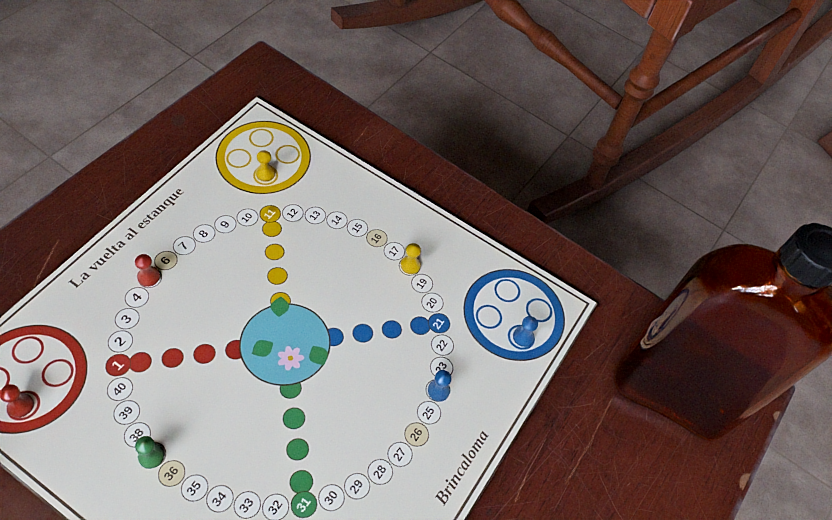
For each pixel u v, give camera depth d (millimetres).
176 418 524
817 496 1011
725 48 1494
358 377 555
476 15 1467
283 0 1431
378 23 1319
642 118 1062
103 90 1262
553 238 649
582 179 1157
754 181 1309
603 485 536
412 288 601
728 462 556
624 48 1462
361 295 592
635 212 1243
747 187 1300
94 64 1291
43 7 1352
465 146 1281
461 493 517
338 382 551
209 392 536
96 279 575
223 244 604
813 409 1081
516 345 583
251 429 525
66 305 561
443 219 641
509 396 560
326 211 632
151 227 605
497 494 524
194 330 561
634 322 612
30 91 1243
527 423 555
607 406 569
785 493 1008
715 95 1417
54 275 573
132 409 524
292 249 609
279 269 597
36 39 1308
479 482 522
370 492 511
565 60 1064
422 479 519
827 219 1280
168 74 1297
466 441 537
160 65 1306
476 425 545
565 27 1477
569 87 1386
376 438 531
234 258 598
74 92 1252
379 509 505
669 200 1265
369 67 1359
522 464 538
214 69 1315
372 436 532
